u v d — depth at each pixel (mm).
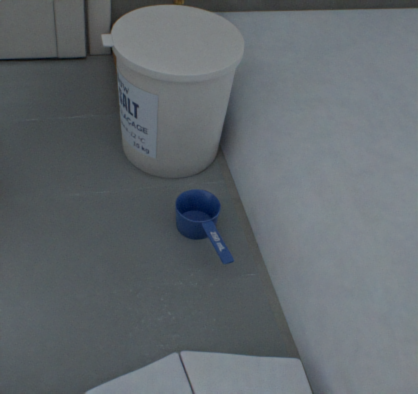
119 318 1042
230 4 1610
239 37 1209
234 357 948
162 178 1301
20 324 1013
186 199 1209
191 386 910
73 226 1178
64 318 1031
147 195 1260
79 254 1131
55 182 1257
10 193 1221
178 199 1185
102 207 1222
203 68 1116
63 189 1245
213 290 1106
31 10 1457
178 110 1163
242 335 1045
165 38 1176
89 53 1601
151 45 1152
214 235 1124
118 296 1074
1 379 941
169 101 1147
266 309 1089
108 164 1313
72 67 1556
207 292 1101
